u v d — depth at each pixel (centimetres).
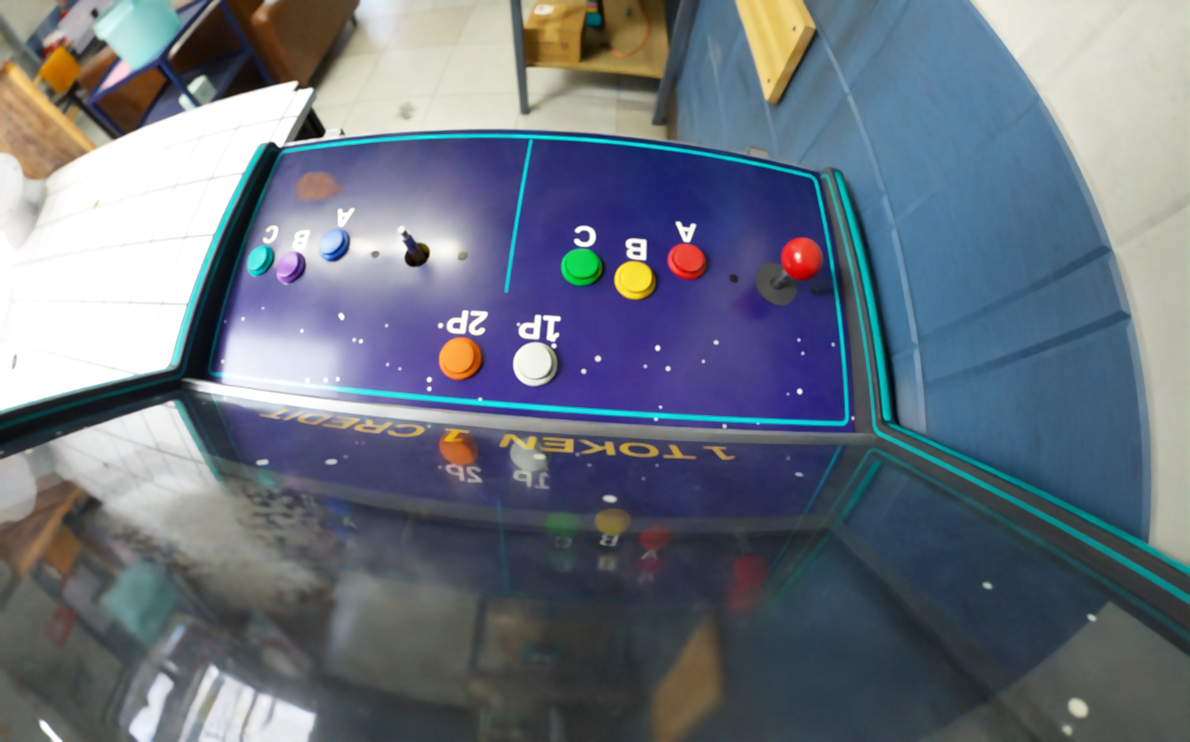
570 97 157.8
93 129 154.7
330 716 7.0
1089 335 13.5
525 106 149.4
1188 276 5.9
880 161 34.3
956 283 25.6
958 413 25.0
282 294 33.4
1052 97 12.9
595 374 33.4
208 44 100.7
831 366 34.8
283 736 5.8
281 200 35.7
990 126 19.4
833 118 42.2
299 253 33.9
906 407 31.4
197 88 92.9
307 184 36.3
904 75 27.9
